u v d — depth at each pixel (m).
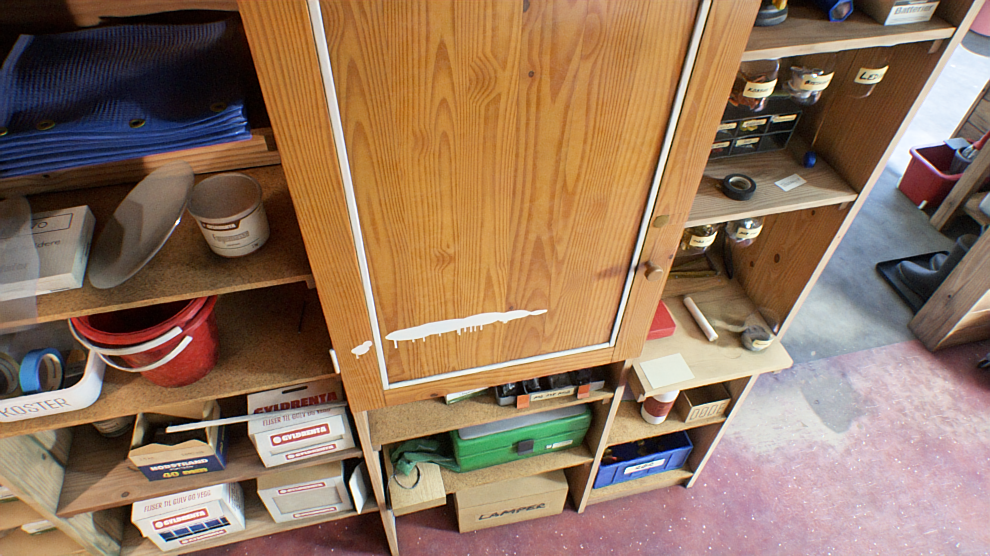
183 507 1.537
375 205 0.946
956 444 2.357
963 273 2.436
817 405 2.465
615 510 2.171
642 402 1.903
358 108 0.821
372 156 0.881
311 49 0.740
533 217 1.043
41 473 1.371
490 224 1.031
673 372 1.488
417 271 1.072
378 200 0.940
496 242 1.066
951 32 0.985
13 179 1.138
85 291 1.011
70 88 0.825
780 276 1.512
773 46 0.932
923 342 2.671
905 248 3.074
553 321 1.273
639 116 0.940
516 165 0.953
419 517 2.146
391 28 0.754
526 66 0.834
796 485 2.240
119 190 1.183
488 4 0.760
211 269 1.047
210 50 0.880
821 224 1.346
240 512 1.701
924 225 3.190
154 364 1.088
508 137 0.911
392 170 0.906
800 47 0.938
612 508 2.175
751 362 1.512
